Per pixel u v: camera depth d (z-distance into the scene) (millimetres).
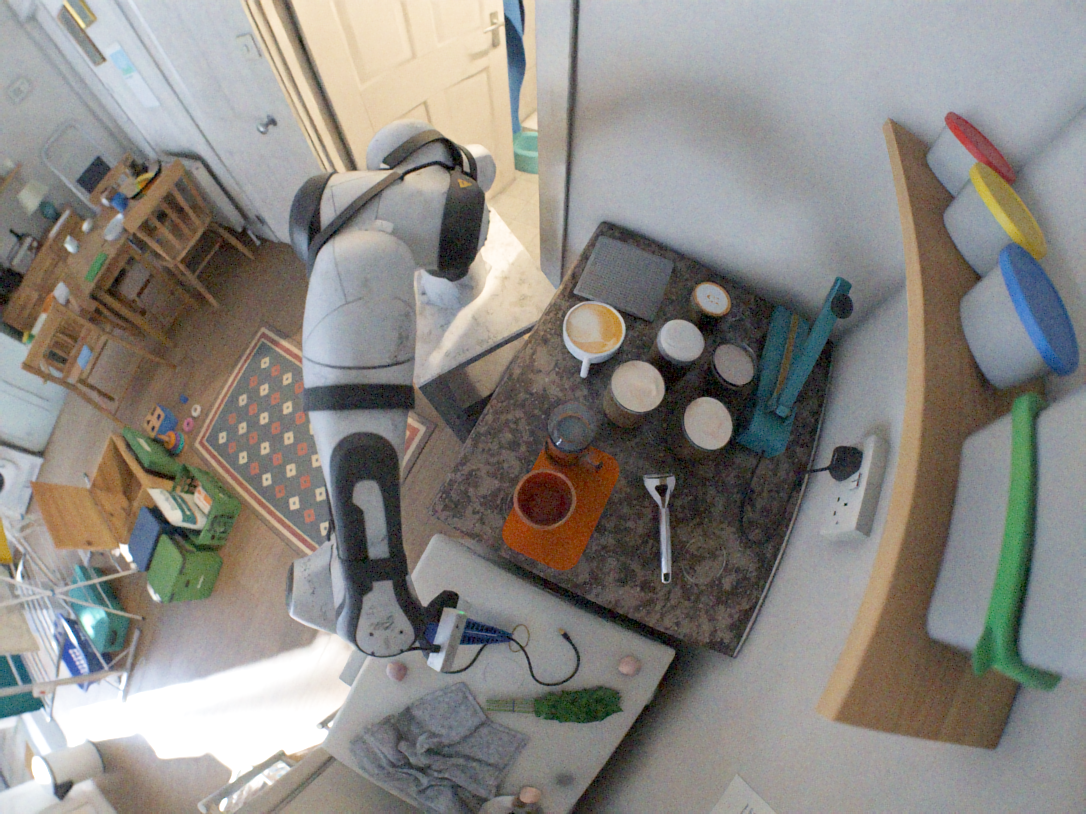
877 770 186
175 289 1655
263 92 802
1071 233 153
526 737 584
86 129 1267
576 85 562
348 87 932
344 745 567
